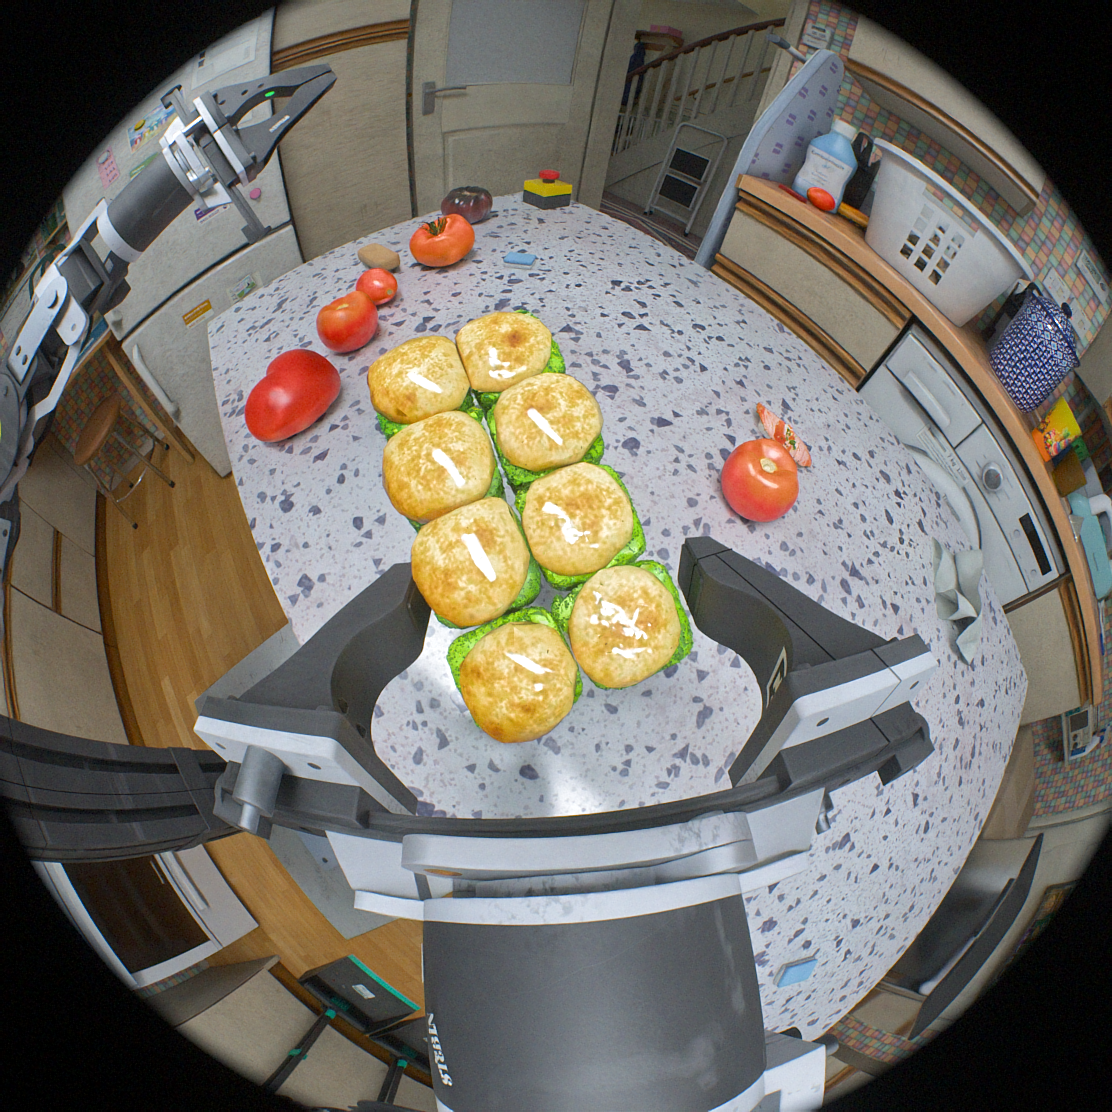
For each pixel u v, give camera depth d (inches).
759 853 2.15
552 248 20.53
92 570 28.66
